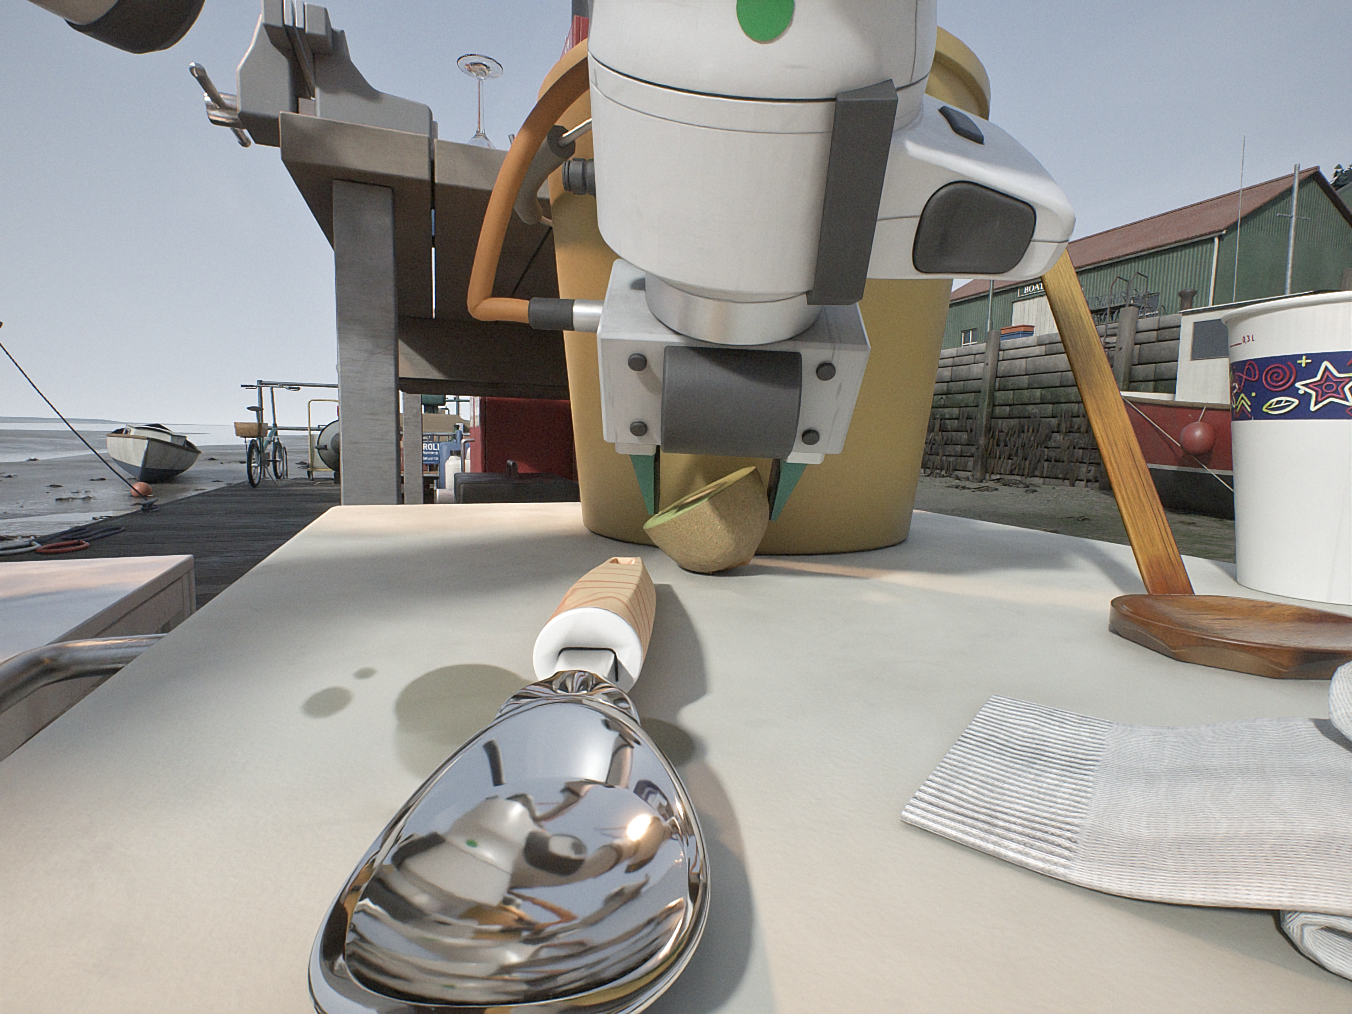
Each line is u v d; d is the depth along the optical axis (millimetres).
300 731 132
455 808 94
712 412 205
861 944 80
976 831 100
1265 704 157
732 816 106
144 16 392
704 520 263
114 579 630
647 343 207
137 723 134
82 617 507
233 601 227
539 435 2150
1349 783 97
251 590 243
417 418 1828
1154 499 242
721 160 151
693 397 204
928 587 273
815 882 91
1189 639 181
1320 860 81
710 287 174
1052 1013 71
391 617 212
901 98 152
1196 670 180
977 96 340
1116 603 211
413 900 79
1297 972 77
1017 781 114
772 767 122
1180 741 125
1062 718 141
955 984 74
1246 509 283
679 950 65
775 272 170
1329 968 76
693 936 68
